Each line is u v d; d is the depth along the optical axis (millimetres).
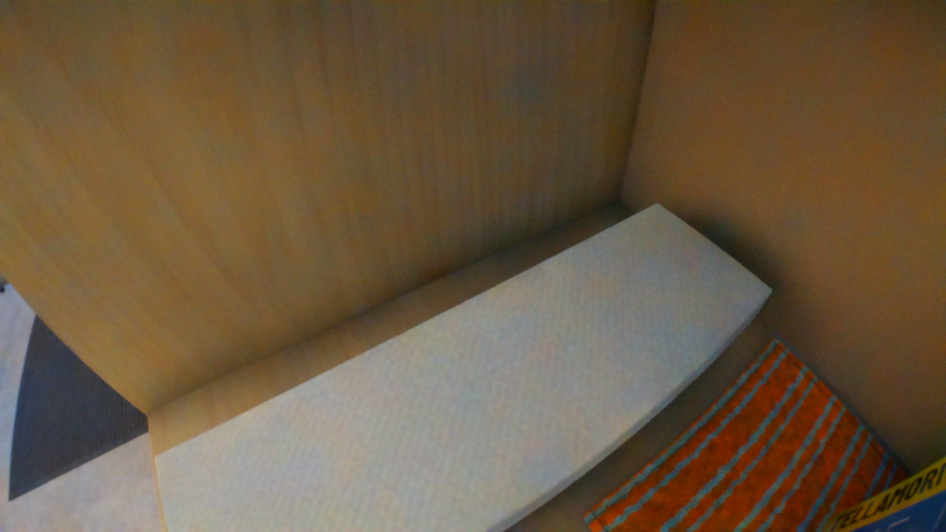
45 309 167
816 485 211
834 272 242
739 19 226
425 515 156
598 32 274
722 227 329
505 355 212
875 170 186
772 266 295
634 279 247
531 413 189
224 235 225
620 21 277
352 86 213
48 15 91
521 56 258
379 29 198
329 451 176
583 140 347
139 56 135
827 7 165
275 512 153
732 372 287
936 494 99
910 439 200
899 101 152
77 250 166
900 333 199
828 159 216
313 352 310
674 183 359
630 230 279
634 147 385
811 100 208
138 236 189
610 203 434
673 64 298
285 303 286
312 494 161
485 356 212
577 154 355
